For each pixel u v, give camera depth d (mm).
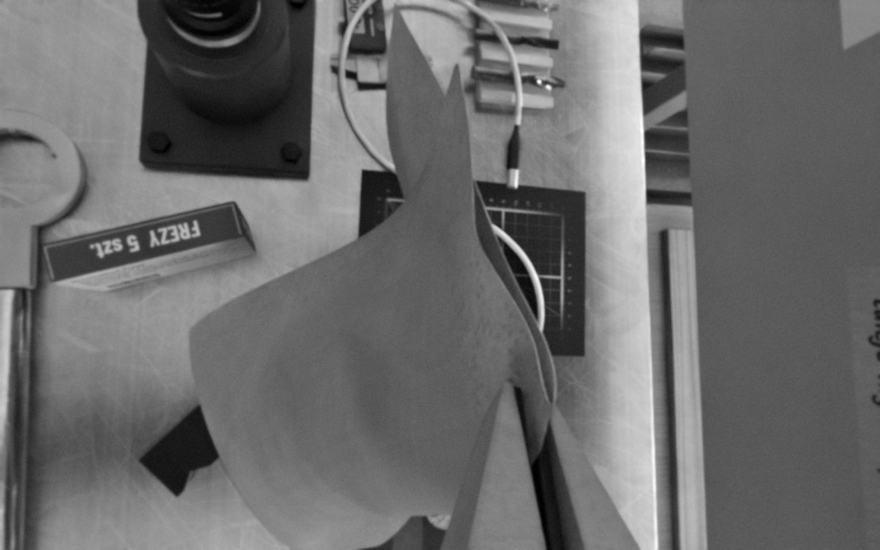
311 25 392
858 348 273
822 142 296
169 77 329
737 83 357
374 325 172
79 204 356
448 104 164
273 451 201
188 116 365
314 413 172
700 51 393
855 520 272
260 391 220
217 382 266
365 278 202
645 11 1324
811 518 295
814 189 300
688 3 407
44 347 343
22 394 325
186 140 363
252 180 384
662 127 1241
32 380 340
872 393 265
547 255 428
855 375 274
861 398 270
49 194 342
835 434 284
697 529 982
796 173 312
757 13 343
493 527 65
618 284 444
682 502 981
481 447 86
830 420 287
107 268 289
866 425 268
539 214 430
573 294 430
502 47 431
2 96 352
